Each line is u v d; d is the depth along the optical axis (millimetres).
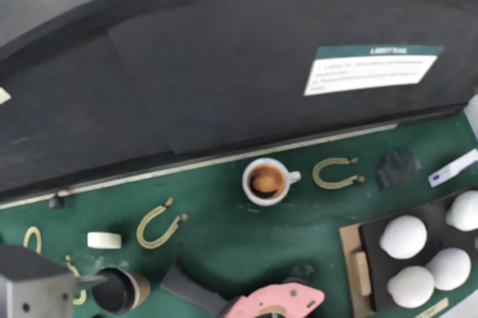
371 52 251
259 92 292
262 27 202
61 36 149
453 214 333
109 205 431
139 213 426
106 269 298
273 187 393
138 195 437
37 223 417
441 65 287
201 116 313
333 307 365
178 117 304
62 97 227
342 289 375
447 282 267
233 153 430
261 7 182
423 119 458
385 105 380
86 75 213
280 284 337
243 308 316
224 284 385
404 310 351
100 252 402
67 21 142
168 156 396
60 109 242
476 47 245
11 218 419
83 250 402
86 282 211
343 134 445
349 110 374
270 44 223
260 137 404
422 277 269
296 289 325
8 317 80
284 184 392
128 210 428
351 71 281
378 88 327
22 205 430
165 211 427
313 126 403
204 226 418
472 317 475
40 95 211
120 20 162
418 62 276
